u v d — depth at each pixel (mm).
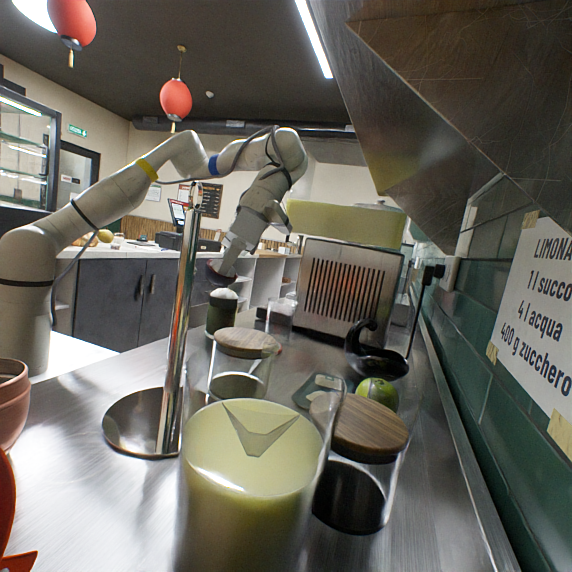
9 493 231
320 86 3555
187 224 411
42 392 470
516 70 182
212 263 573
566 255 248
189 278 424
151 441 398
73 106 5232
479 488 278
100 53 3720
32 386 481
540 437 238
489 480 309
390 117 344
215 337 537
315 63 3121
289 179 641
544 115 179
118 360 605
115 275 1808
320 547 305
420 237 1774
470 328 486
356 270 926
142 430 415
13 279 652
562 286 243
